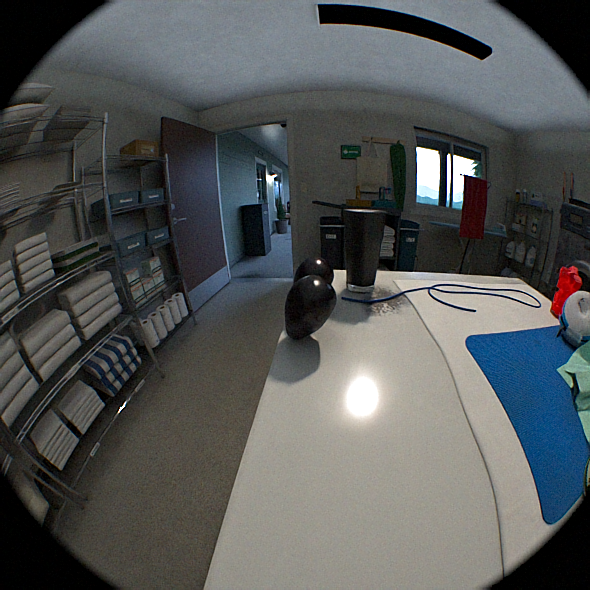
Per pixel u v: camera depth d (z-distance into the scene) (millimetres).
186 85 1213
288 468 136
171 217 1507
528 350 203
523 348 210
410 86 1344
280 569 54
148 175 1471
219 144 2678
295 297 247
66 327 627
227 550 64
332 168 2172
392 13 368
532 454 75
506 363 196
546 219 1327
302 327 254
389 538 70
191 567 236
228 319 2042
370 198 2268
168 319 1551
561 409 91
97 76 431
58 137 389
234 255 3670
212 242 2415
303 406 197
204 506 560
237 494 112
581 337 135
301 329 258
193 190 1922
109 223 824
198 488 641
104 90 591
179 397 1155
